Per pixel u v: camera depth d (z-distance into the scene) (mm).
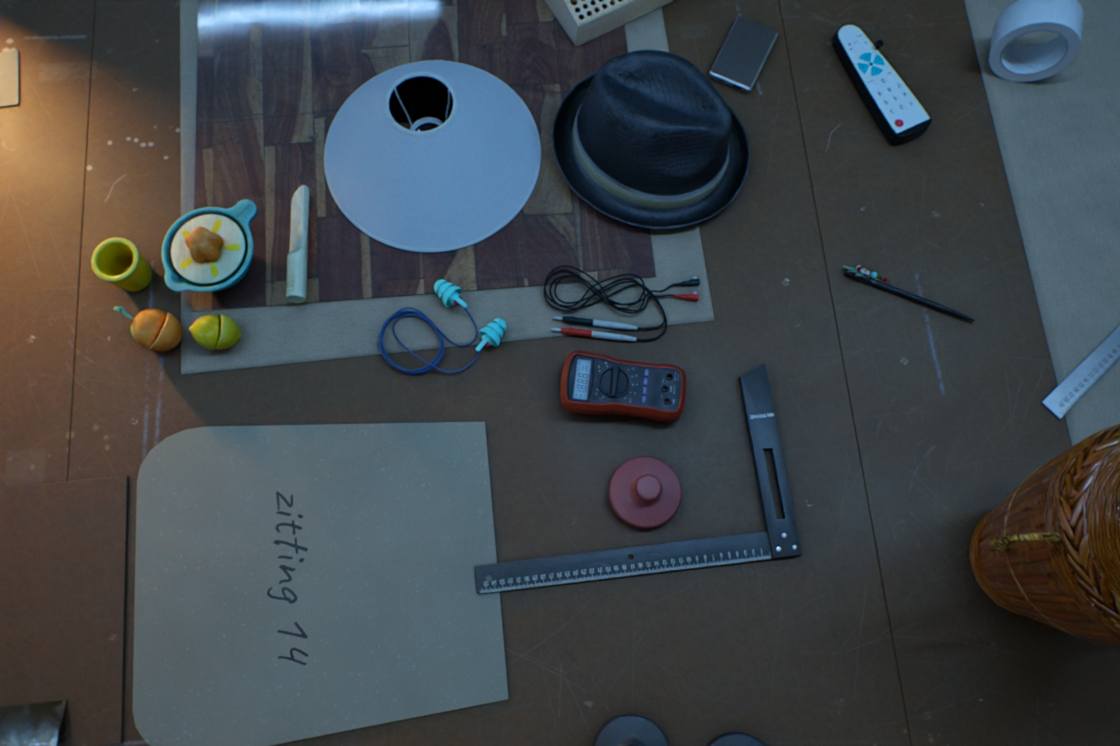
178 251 995
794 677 929
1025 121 1100
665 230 1058
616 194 1051
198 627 936
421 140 969
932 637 941
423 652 931
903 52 1126
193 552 956
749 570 957
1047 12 1017
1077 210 1069
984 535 909
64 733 906
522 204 1057
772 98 1107
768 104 1105
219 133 1085
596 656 933
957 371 1017
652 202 1041
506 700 922
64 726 908
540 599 948
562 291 1037
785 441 994
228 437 989
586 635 939
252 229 1052
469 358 1017
